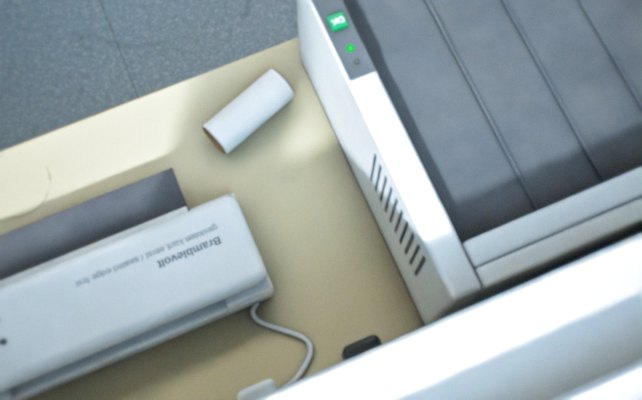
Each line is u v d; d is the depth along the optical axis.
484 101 0.806
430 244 0.734
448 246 0.732
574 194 0.778
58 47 1.899
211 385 0.895
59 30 1.911
